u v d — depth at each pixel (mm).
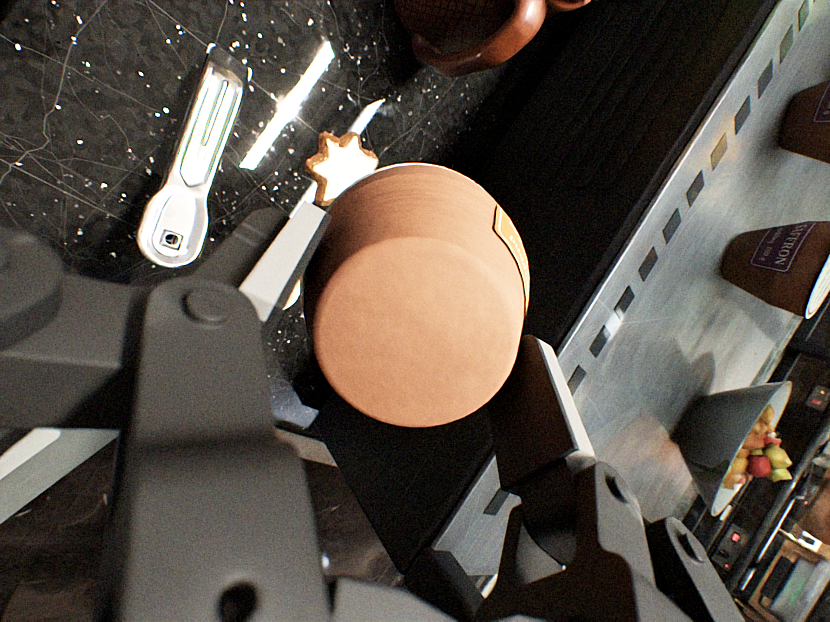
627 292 219
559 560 73
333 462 1218
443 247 66
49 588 857
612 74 268
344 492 1292
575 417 81
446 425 221
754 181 277
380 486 232
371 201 84
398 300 68
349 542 1395
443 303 68
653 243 219
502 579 67
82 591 902
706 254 271
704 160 220
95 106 191
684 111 213
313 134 254
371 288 67
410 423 77
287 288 55
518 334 73
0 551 776
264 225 68
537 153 284
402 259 65
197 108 180
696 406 382
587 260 210
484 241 74
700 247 261
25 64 173
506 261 78
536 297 221
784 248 256
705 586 64
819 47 265
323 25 235
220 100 185
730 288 330
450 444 213
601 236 211
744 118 230
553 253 228
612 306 215
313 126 252
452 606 170
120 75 192
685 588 63
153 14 191
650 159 213
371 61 259
